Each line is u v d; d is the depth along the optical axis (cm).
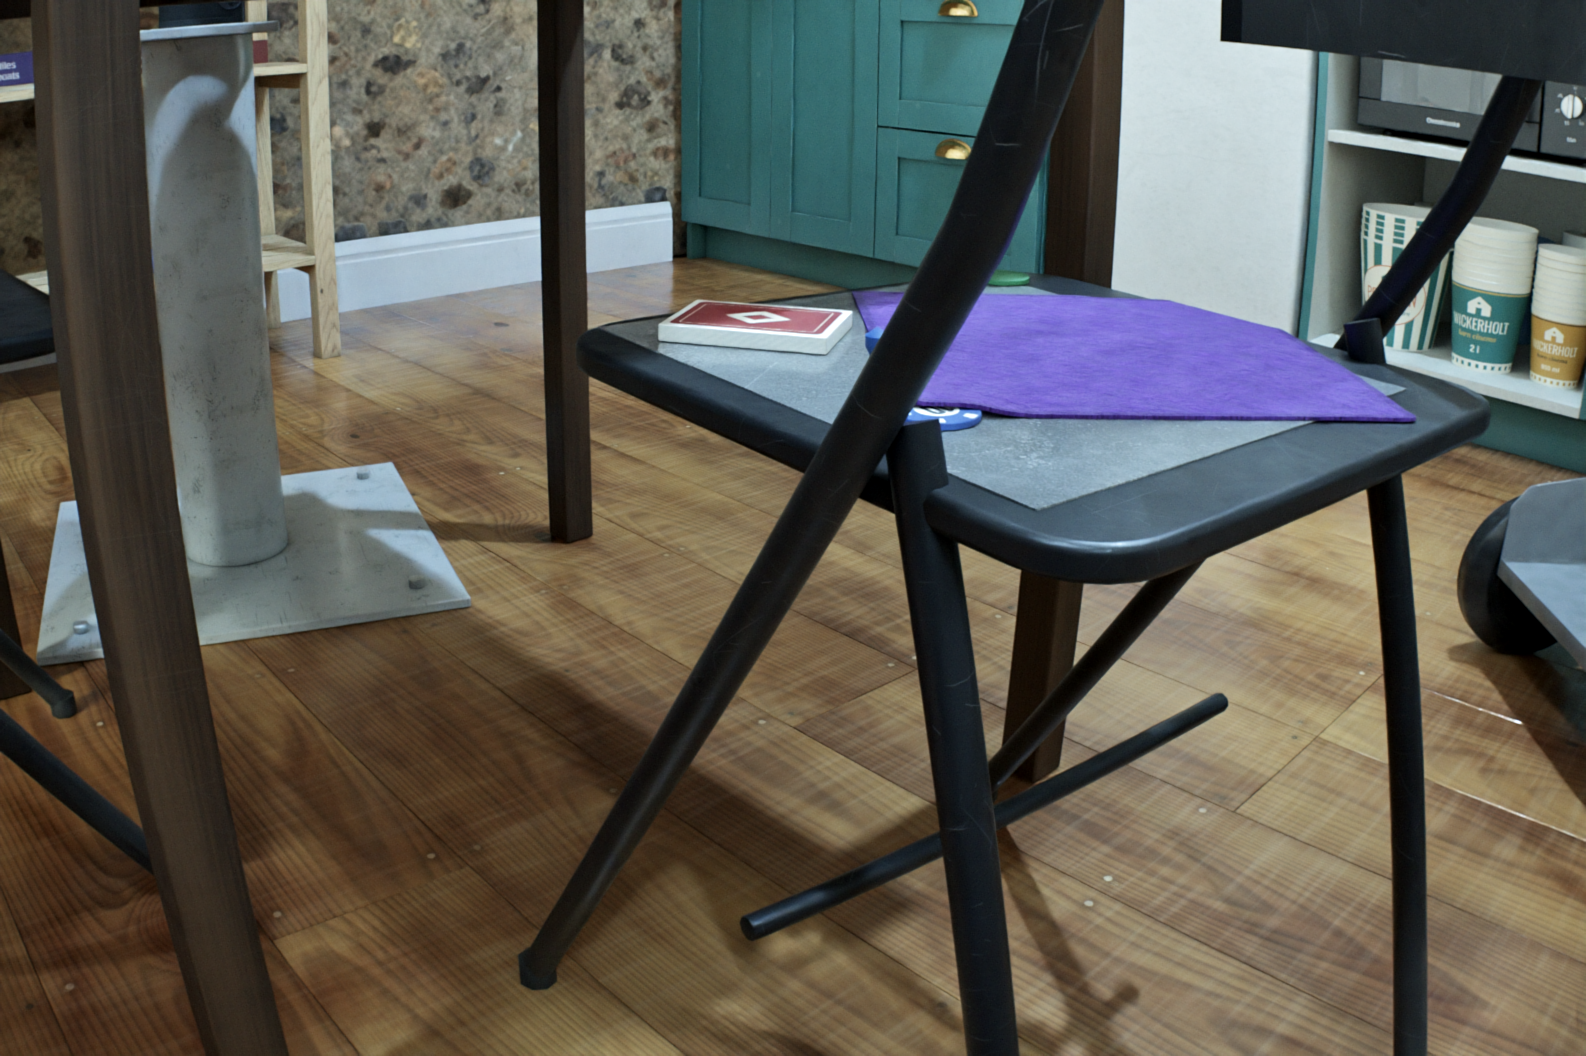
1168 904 89.1
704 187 327.7
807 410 55.6
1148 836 97.9
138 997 76.8
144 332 50.5
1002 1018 46.9
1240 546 155.5
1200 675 123.8
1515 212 226.3
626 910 90.4
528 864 95.6
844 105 285.7
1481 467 182.9
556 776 107.9
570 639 132.9
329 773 106.6
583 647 131.2
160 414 51.7
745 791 106.1
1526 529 117.0
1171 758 109.2
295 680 122.2
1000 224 39.0
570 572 149.2
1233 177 216.7
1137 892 90.9
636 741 113.8
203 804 56.4
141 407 51.0
